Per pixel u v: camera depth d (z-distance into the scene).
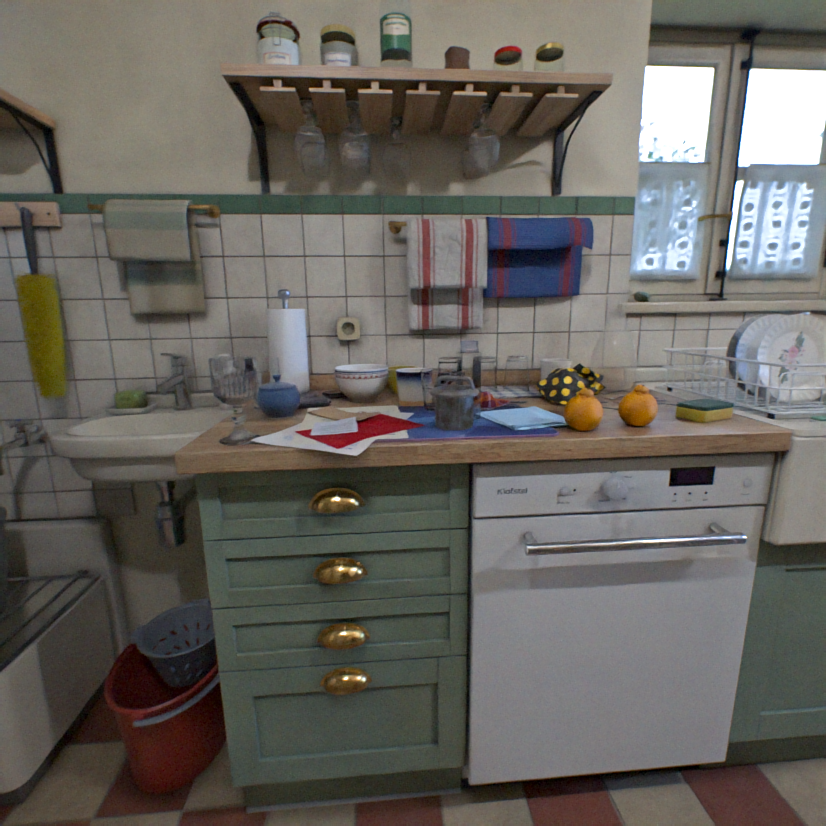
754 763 1.156
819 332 1.016
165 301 1.252
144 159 1.219
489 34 1.223
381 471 0.843
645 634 0.950
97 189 1.225
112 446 1.012
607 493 0.850
